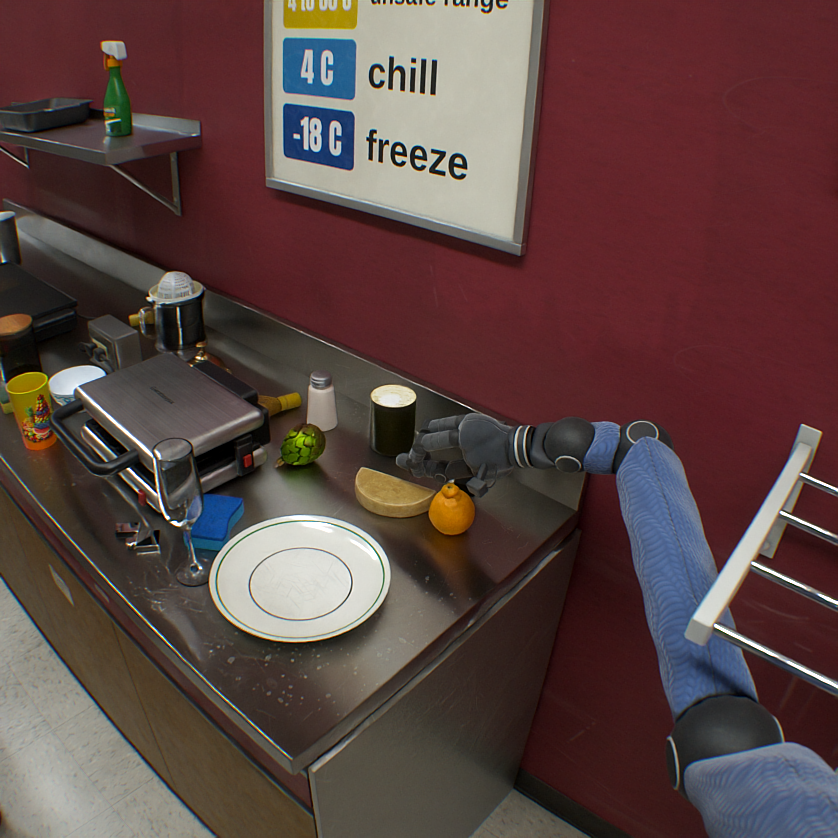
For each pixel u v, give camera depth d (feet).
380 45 3.465
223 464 3.701
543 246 3.359
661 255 2.974
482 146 3.319
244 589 3.095
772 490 2.516
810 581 3.013
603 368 3.394
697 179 2.730
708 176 2.694
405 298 4.098
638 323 3.176
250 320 5.096
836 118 2.250
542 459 3.123
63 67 5.928
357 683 2.716
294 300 4.793
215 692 2.631
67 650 5.299
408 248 3.937
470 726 3.684
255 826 3.526
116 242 6.301
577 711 4.451
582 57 2.838
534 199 3.290
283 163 4.300
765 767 1.456
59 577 4.230
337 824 2.852
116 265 6.289
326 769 2.549
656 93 2.694
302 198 4.360
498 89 3.134
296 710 2.582
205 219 5.161
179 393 3.805
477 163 3.377
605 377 3.405
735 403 2.990
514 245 3.397
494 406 3.956
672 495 2.667
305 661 2.797
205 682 2.668
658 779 4.175
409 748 3.121
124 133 4.814
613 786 4.500
